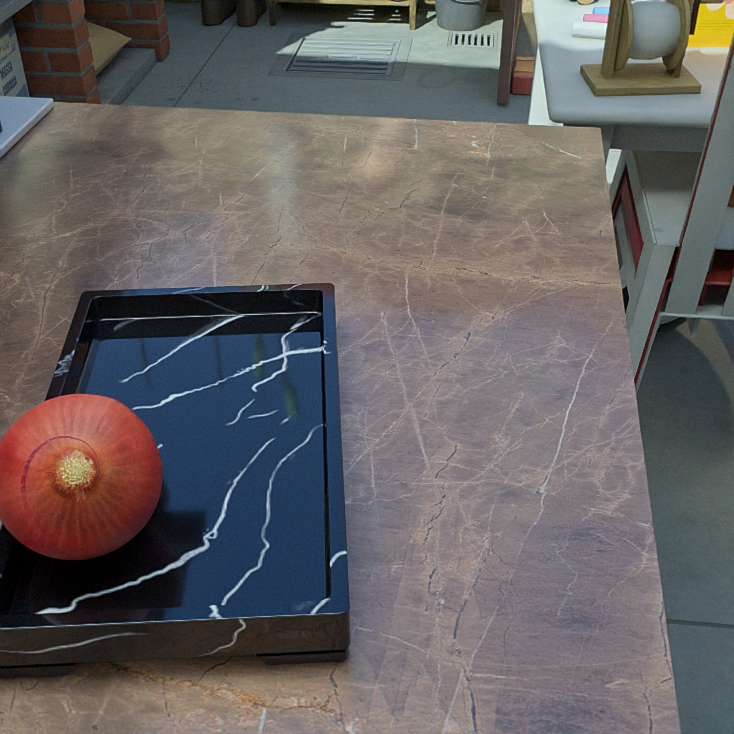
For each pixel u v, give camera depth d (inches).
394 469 19.69
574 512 18.68
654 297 52.06
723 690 53.70
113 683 15.66
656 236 51.27
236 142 32.69
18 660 15.43
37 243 27.24
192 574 16.64
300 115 34.54
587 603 16.91
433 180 30.29
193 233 27.65
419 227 27.85
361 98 124.02
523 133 33.15
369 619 16.66
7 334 23.64
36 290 25.25
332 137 32.98
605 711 15.20
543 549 17.93
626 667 15.85
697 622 57.48
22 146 32.54
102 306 22.79
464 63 134.21
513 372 22.28
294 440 19.43
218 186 30.04
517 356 22.78
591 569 17.53
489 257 26.47
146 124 33.97
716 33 55.72
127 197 29.48
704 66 53.60
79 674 15.81
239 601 16.17
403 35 143.91
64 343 21.13
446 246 26.96
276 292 22.83
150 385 20.91
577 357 22.74
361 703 15.34
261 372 21.26
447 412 21.14
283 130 33.48
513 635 16.38
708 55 55.02
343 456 20.01
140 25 132.35
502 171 30.77
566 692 15.48
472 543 18.06
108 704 15.35
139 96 125.05
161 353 21.85
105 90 121.33
